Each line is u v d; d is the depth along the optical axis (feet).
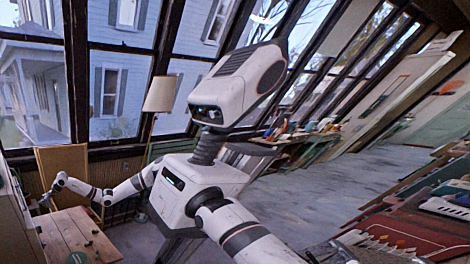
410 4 7.898
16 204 1.161
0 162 1.585
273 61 0.981
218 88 1.174
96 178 6.998
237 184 1.491
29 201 5.746
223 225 1.269
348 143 13.899
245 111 1.169
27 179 5.737
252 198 9.626
